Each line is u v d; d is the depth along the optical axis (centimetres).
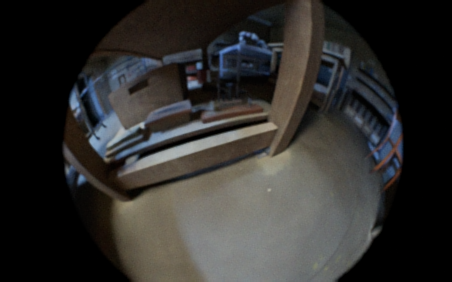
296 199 27.2
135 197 22.7
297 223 20.9
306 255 10.7
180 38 36.3
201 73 66.0
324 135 55.9
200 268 10.8
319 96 80.7
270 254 14.8
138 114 25.5
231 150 28.4
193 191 29.5
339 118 101.2
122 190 17.6
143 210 20.4
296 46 11.4
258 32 221.7
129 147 19.5
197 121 28.4
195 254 14.4
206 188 30.7
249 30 209.5
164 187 28.9
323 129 62.2
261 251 16.0
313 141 49.7
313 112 87.1
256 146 32.8
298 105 22.2
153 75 19.4
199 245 17.0
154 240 13.9
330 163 37.4
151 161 19.5
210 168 36.3
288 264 10.3
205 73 67.0
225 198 28.7
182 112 23.8
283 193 29.5
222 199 28.4
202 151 23.6
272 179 33.5
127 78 154.8
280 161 39.2
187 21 15.7
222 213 25.2
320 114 87.9
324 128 63.8
